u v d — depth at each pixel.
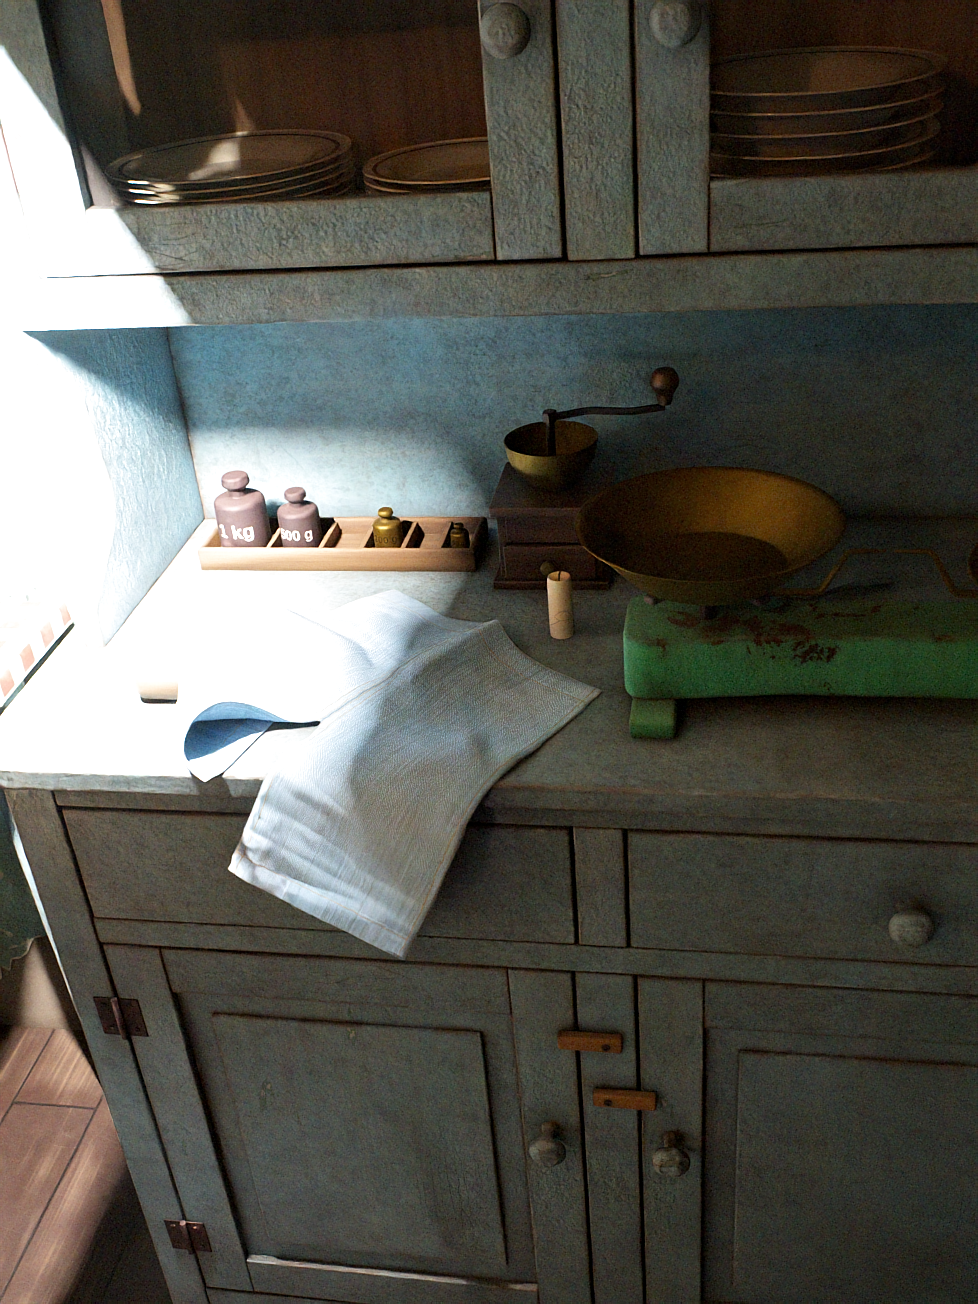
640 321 1.298
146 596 1.350
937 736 1.042
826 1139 1.217
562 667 1.172
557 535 1.268
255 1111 1.330
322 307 1.054
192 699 1.132
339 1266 1.447
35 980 1.977
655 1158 1.217
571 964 1.150
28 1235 1.722
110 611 1.275
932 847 1.023
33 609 1.544
